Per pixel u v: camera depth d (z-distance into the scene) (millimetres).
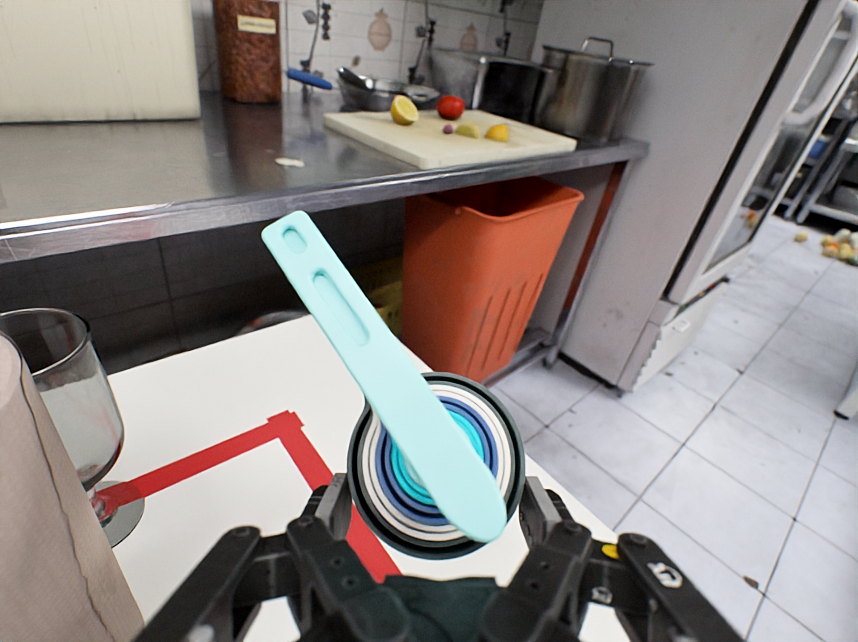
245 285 1426
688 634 102
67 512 196
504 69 1318
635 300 1505
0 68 628
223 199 548
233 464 412
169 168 602
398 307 1485
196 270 1293
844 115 3525
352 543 366
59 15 640
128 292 1197
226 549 130
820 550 1245
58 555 192
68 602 202
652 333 1494
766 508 1340
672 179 1318
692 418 1631
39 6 623
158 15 712
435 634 102
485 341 1276
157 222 511
